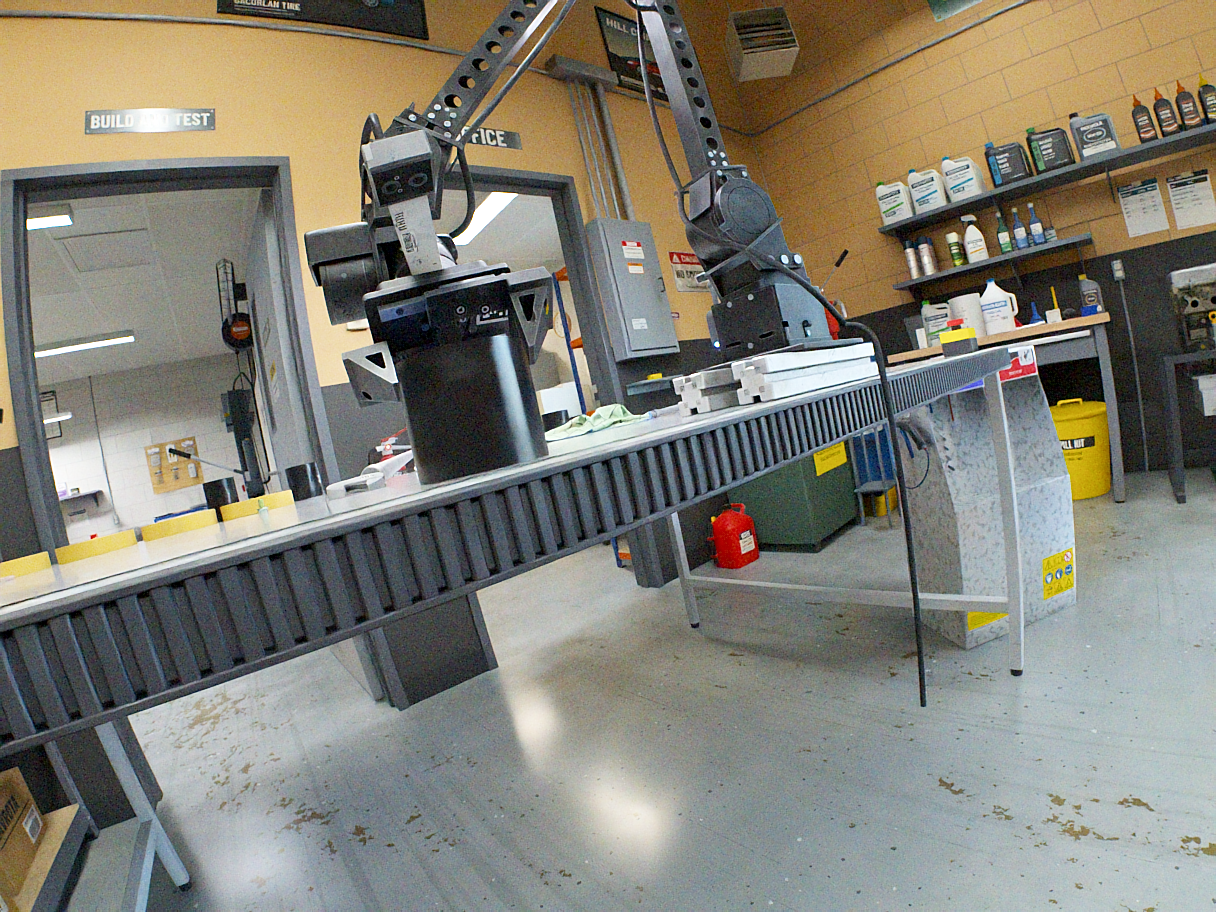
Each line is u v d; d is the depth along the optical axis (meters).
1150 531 1.625
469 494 0.227
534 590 3.062
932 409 1.584
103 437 4.419
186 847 1.014
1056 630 1.278
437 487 0.255
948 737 1.032
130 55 1.221
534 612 2.659
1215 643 0.921
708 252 0.556
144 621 0.141
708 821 0.992
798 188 3.500
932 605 1.310
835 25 2.920
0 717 0.105
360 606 0.195
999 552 1.338
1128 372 2.262
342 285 0.364
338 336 1.756
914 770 0.969
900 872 0.728
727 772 1.144
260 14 1.508
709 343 3.062
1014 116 2.349
